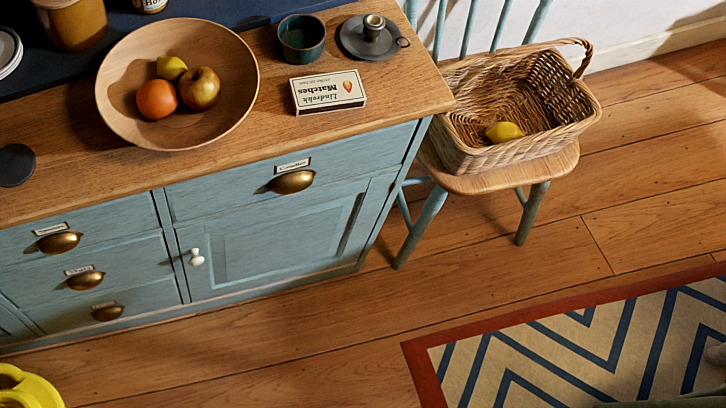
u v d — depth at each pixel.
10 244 1.214
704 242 1.339
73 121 1.134
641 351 1.293
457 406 1.407
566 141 1.131
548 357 1.369
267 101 1.015
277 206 1.206
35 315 1.614
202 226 1.246
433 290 1.555
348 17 1.030
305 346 1.623
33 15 1.260
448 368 1.453
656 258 1.366
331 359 1.582
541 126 1.208
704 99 1.477
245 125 1.010
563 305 1.404
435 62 1.332
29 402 1.349
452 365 1.452
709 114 1.457
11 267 1.316
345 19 1.031
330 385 1.554
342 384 1.544
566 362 1.348
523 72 1.245
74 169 1.087
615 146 1.518
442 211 1.634
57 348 1.873
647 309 1.324
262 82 1.034
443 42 1.472
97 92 1.052
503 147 1.113
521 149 1.139
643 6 1.391
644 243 1.391
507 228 1.544
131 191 1.040
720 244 1.324
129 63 1.093
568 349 1.358
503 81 1.280
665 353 1.272
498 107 1.263
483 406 1.382
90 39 1.143
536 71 1.221
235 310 1.737
